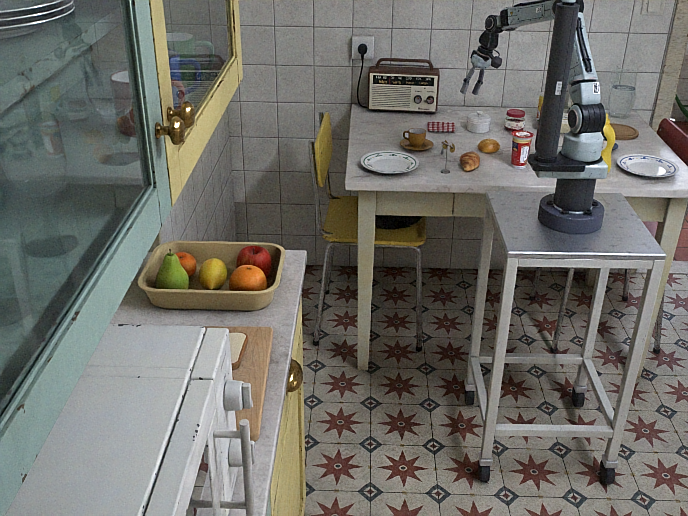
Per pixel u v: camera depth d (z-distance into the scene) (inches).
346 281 130.20
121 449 31.87
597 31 114.20
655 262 75.68
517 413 100.96
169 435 32.89
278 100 120.65
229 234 125.63
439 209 96.52
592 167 76.34
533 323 119.71
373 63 117.41
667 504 87.49
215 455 37.05
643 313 78.60
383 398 103.28
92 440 32.32
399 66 117.53
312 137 123.47
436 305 123.92
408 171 95.61
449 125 109.86
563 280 131.46
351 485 89.40
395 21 114.28
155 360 37.27
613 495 88.58
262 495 43.33
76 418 33.51
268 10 114.00
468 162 95.81
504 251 77.48
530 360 98.61
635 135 106.94
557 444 95.90
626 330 118.35
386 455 93.80
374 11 113.66
